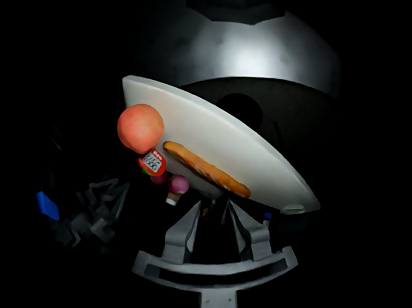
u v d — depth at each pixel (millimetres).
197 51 137
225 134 136
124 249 868
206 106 120
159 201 1694
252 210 262
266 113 671
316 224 587
